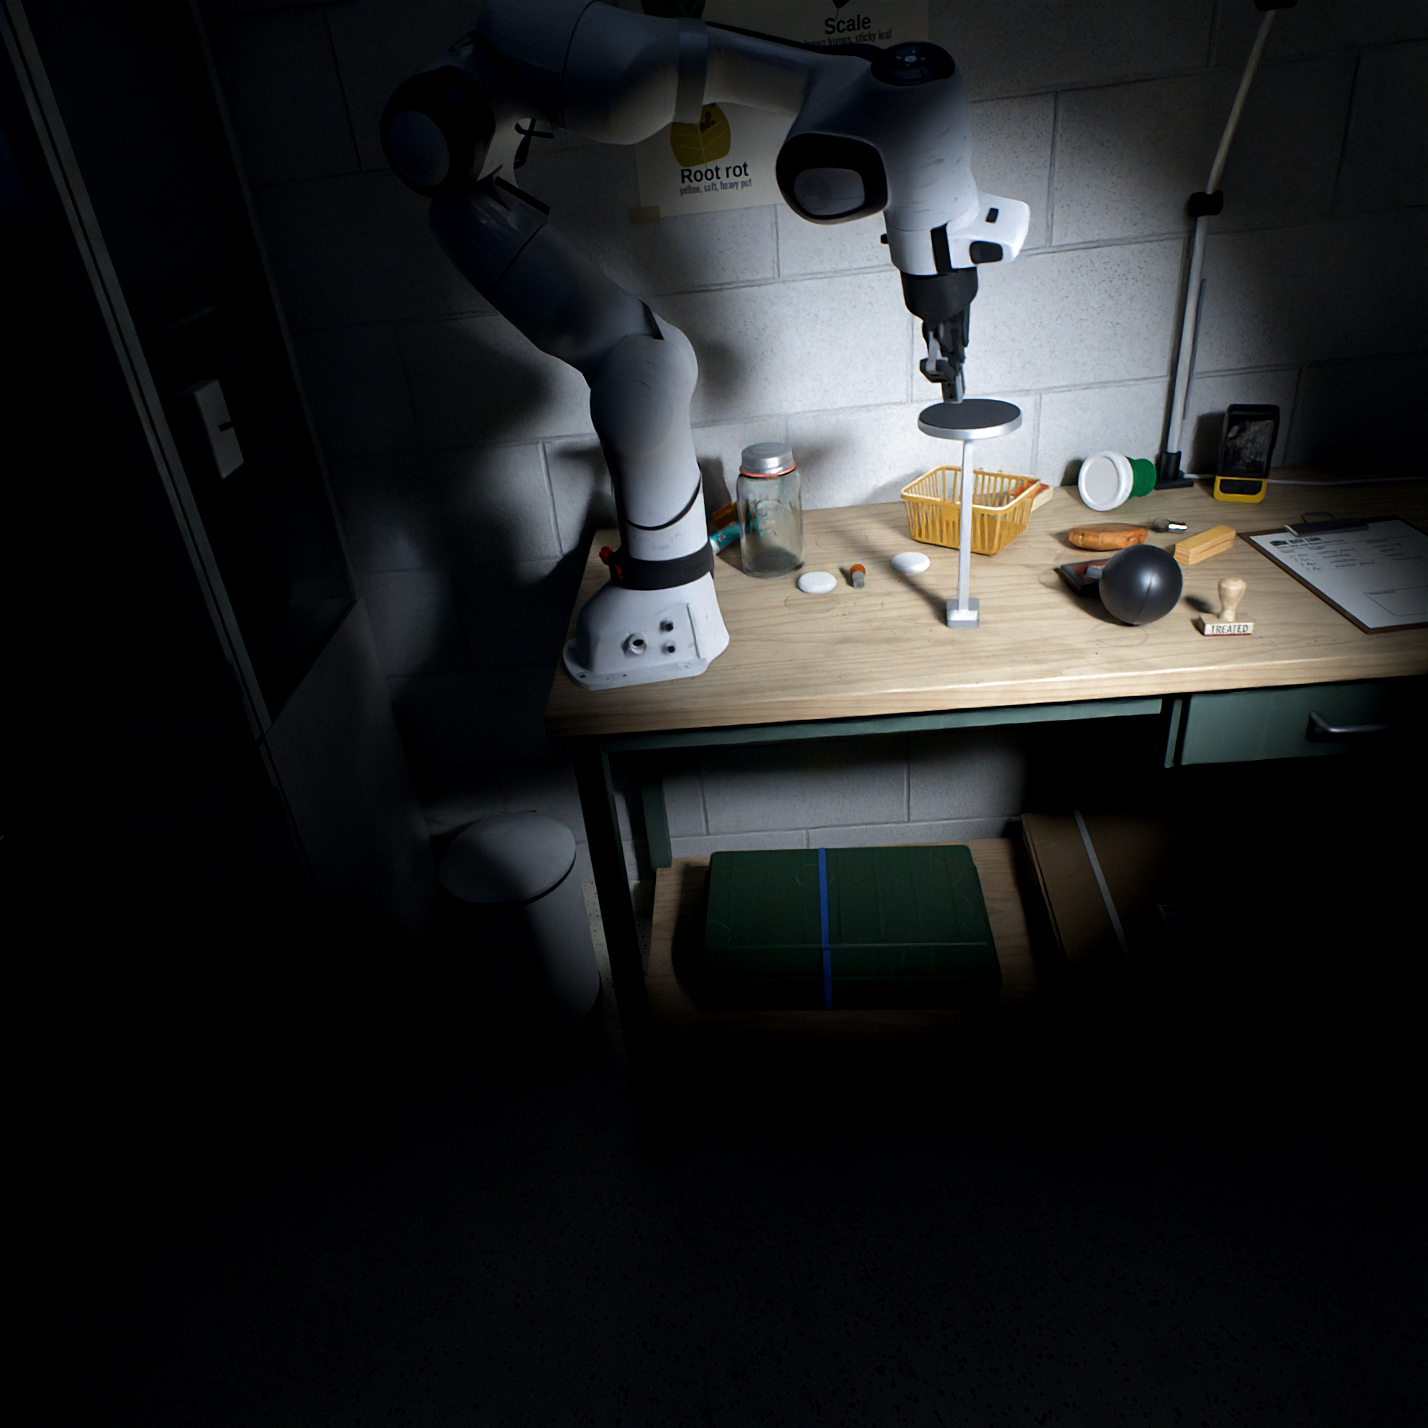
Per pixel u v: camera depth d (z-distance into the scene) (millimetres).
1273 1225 1510
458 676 1939
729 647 1357
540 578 1832
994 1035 1628
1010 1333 1425
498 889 1761
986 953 1637
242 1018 1714
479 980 1883
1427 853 2043
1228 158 1466
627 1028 1563
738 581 1528
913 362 1622
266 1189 1749
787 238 1541
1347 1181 1554
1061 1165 1626
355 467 1745
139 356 1221
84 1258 1677
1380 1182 1547
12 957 1666
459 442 1716
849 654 1306
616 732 1266
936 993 1675
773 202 1515
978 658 1262
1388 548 1379
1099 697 1214
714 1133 1744
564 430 1699
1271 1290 1435
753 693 1251
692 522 1257
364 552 1821
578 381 1658
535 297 1128
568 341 1173
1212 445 1667
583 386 1662
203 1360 1516
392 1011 1857
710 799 2055
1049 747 1963
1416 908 1995
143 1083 1806
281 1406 1450
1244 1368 1357
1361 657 1175
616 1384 1426
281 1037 1733
